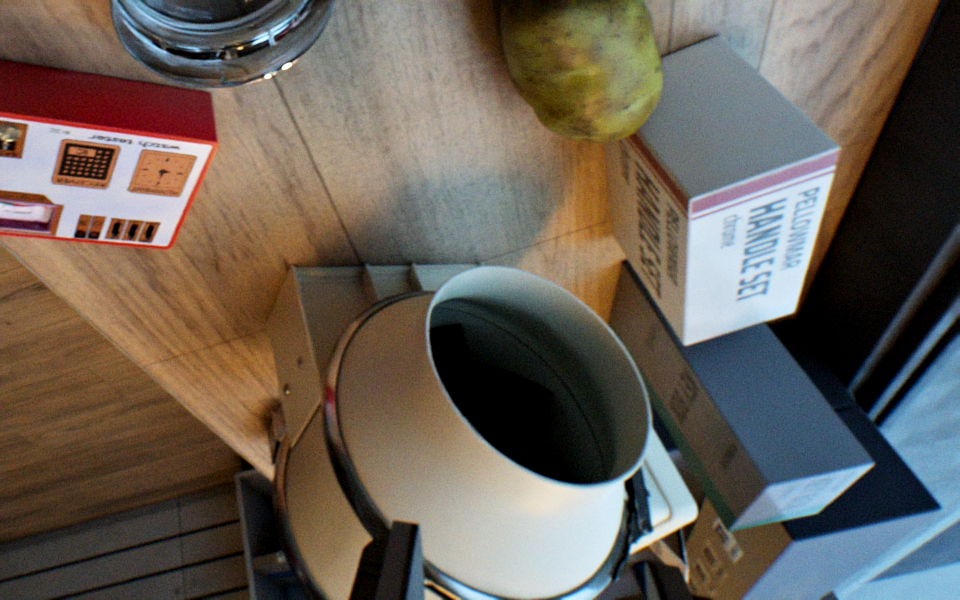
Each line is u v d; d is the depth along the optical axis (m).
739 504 0.399
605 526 0.284
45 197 0.299
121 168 0.292
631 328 0.482
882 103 0.384
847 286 0.489
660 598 0.147
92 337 1.706
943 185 0.374
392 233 0.406
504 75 0.329
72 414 1.985
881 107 0.386
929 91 0.360
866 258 0.458
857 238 0.459
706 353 0.411
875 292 0.462
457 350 0.380
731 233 0.307
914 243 0.410
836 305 0.510
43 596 2.504
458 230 0.413
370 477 0.296
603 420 0.332
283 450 0.409
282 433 0.535
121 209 0.311
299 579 0.362
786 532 0.485
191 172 0.300
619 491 0.295
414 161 0.363
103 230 0.319
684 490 0.335
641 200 0.349
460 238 0.419
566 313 0.325
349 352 0.342
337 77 0.315
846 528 0.474
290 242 0.398
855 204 0.449
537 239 0.432
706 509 0.650
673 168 0.296
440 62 0.317
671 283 0.359
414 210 0.393
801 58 0.349
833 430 0.369
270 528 2.327
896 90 0.377
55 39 0.280
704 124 0.302
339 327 0.397
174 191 0.307
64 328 1.661
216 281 0.416
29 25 0.274
